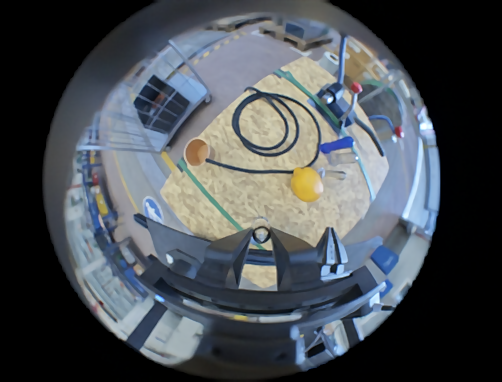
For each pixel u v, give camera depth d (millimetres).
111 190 1502
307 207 277
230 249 65
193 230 343
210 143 297
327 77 202
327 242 132
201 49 785
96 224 1415
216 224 325
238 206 307
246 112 271
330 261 104
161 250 338
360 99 372
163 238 321
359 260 213
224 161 297
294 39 511
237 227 313
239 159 290
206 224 331
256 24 580
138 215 378
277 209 291
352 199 247
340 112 193
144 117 676
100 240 1469
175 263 282
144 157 1136
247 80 836
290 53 678
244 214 307
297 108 247
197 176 315
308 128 250
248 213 305
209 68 862
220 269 54
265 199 293
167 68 871
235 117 271
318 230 278
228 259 58
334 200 260
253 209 301
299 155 265
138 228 1377
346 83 584
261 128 271
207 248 65
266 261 281
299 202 279
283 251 66
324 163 255
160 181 1122
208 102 911
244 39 712
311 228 281
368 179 218
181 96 654
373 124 400
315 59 628
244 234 99
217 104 916
